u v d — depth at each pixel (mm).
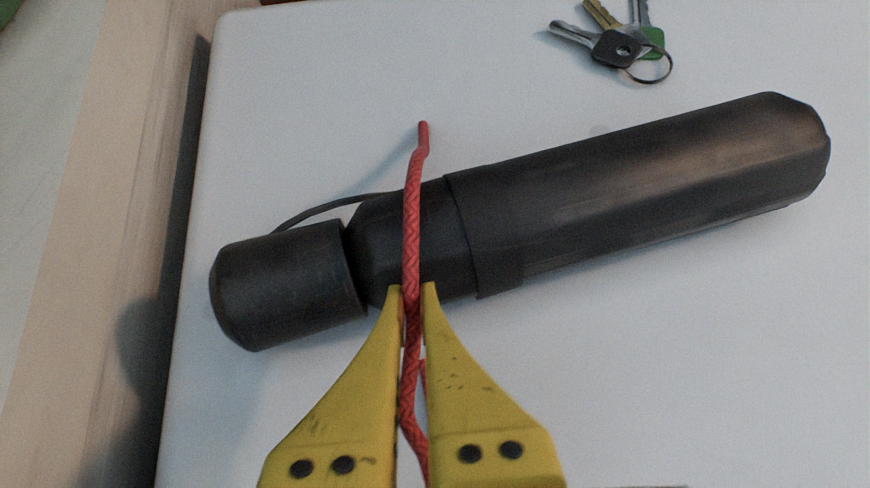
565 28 290
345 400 120
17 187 204
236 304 190
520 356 224
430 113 281
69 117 217
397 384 138
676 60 284
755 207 211
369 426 111
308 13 318
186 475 213
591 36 287
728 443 205
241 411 222
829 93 269
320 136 279
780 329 221
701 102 272
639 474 202
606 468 204
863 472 198
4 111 221
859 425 204
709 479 200
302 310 195
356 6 318
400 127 278
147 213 265
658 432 208
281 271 193
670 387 215
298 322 198
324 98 290
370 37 306
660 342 223
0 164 209
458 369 129
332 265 194
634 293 232
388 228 194
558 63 289
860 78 272
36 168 207
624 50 284
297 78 297
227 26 318
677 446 205
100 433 215
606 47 282
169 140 294
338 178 267
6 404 169
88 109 224
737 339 221
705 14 297
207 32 358
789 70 277
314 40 308
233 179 271
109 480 217
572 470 204
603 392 216
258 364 230
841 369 213
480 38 300
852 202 243
